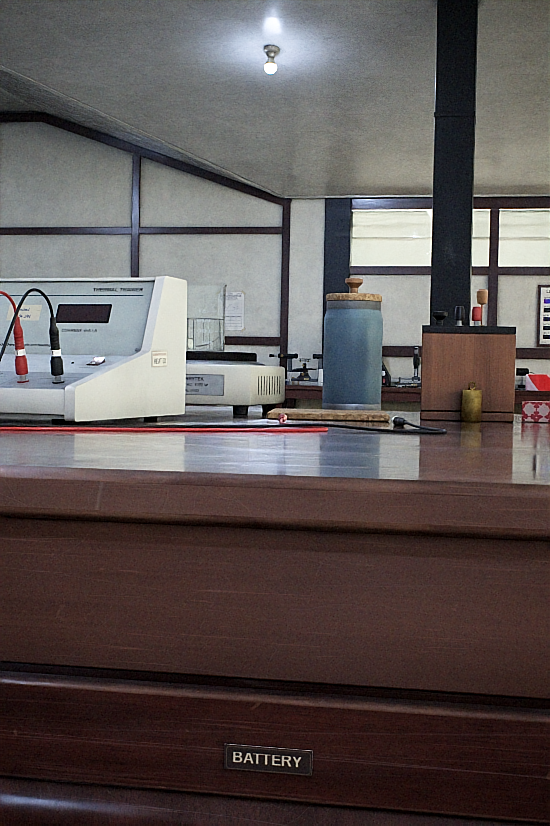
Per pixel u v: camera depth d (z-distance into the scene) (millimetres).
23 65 7289
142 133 8206
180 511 675
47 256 9706
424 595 669
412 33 6613
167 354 1370
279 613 685
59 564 709
